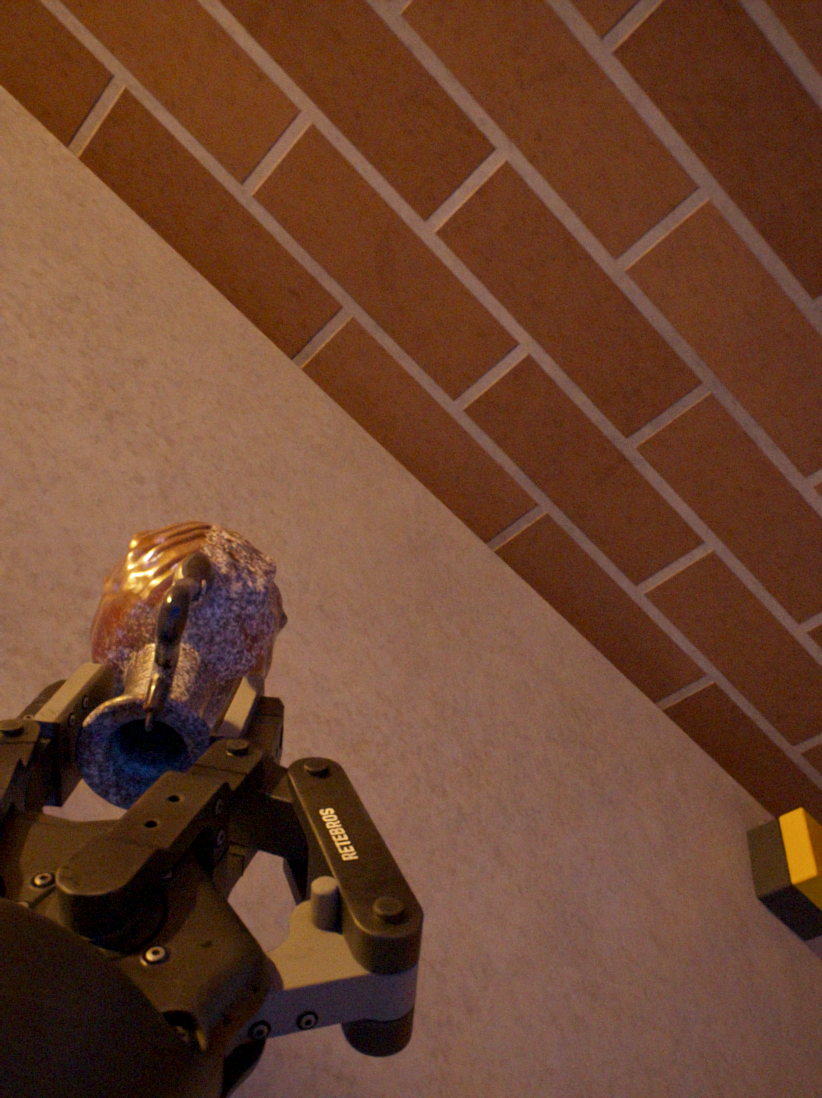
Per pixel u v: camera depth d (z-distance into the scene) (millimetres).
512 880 530
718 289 684
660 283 690
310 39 651
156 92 692
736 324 695
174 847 160
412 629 600
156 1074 112
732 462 754
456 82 646
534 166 665
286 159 698
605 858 611
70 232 576
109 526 460
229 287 762
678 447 756
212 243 745
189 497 516
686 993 590
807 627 821
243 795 191
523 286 713
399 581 621
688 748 799
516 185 675
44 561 420
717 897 689
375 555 618
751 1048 608
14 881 154
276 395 641
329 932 158
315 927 159
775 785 925
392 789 500
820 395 710
